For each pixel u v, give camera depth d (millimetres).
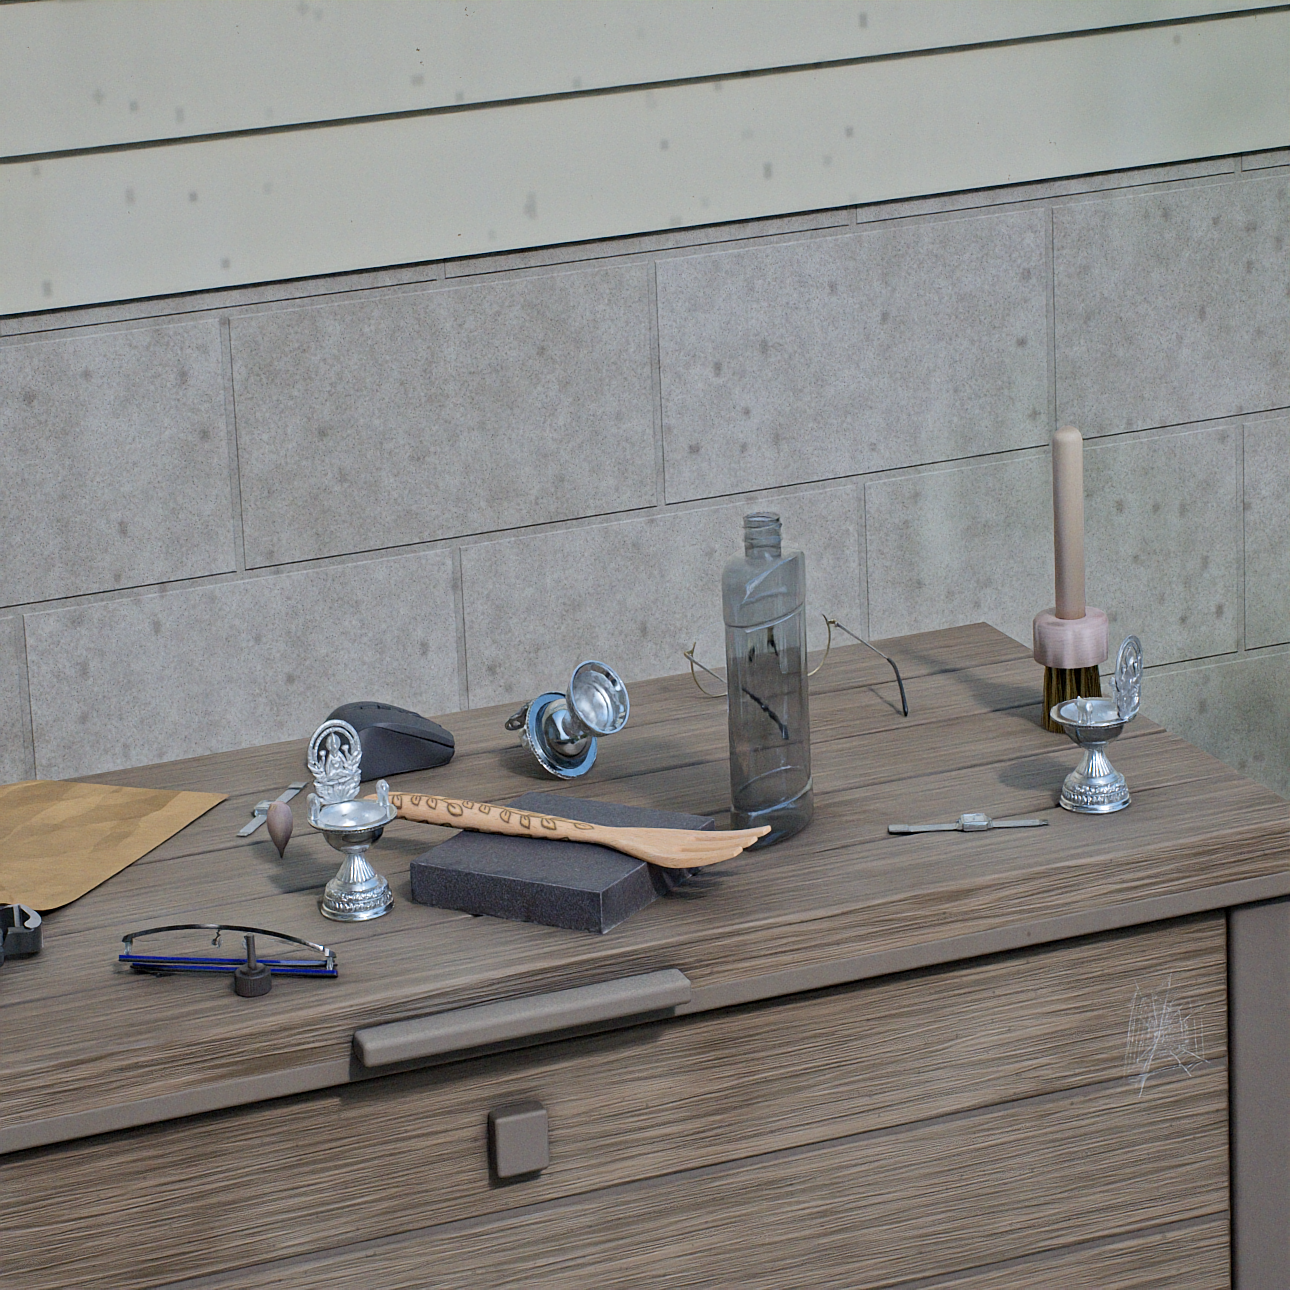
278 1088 2404
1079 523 2801
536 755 2780
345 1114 2443
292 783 2811
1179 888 2605
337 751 2566
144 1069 2371
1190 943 2637
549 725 2780
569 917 2502
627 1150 2517
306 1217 2447
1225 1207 2687
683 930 2491
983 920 2557
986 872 2560
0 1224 2377
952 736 2834
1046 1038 2611
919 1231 2605
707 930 2490
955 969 2577
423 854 2573
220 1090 2391
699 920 2507
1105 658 2816
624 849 2545
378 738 2814
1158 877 2597
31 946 2505
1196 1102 2662
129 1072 2368
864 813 2685
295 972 2449
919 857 2595
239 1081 2395
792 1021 2542
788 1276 2577
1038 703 2904
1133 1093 2643
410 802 2629
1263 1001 2659
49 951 2524
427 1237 2480
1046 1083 2618
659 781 2776
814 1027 2548
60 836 2736
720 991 2499
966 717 2874
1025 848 2599
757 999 2510
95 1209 2397
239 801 2789
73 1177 2388
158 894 2614
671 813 2622
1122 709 2640
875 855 2603
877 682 2973
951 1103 2595
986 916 2557
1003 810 2674
